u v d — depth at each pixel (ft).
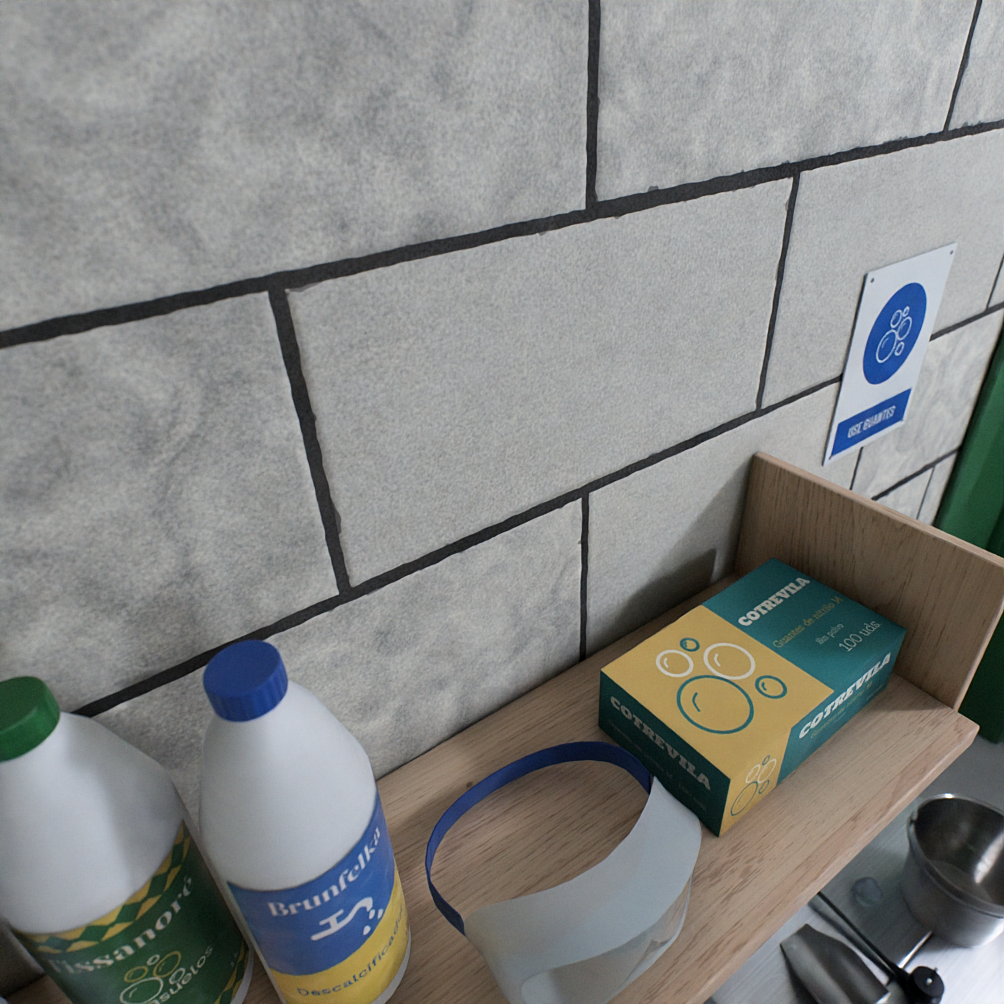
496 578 1.673
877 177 1.848
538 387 1.486
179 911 1.106
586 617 1.959
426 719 1.751
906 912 3.197
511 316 1.367
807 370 2.059
